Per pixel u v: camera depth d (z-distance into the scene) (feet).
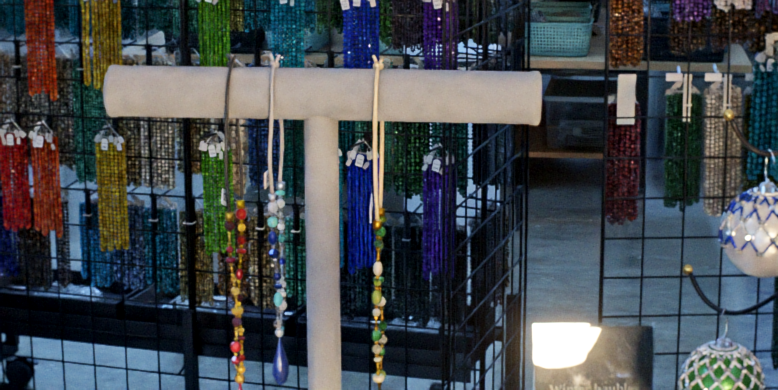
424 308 10.751
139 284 11.307
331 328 4.354
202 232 11.098
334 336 4.365
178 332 11.251
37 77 10.985
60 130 11.237
